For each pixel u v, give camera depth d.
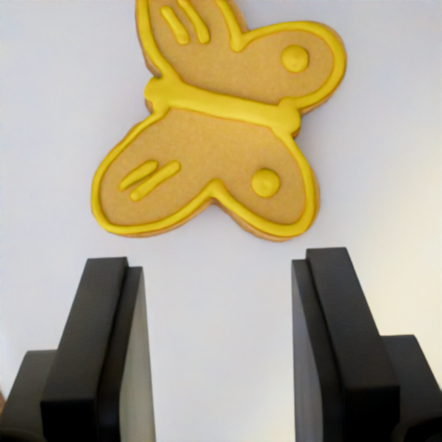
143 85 0.286
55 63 0.284
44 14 0.285
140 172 0.270
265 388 0.279
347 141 0.290
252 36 0.278
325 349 0.100
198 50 0.278
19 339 0.274
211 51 0.279
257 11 0.292
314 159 0.288
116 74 0.285
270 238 0.275
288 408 0.279
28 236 0.277
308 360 0.106
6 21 0.284
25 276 0.276
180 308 0.279
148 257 0.280
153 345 0.277
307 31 0.282
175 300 0.279
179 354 0.278
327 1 0.295
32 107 0.282
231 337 0.280
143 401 0.118
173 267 0.280
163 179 0.271
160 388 0.276
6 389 0.275
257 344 0.280
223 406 0.277
